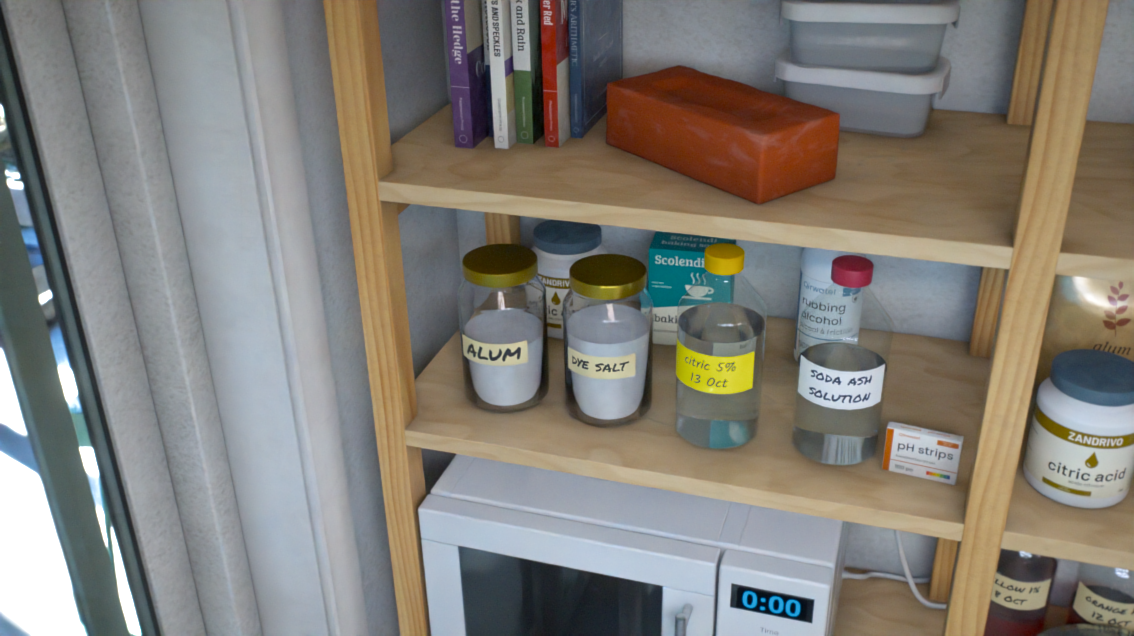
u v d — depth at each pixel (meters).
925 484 1.087
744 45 1.272
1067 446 1.026
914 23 1.075
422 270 1.406
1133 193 1.000
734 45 1.275
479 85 1.125
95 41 0.962
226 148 1.021
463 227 1.493
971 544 1.038
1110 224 0.940
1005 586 1.351
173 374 1.114
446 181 1.052
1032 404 1.210
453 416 1.206
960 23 1.192
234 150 1.019
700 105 1.034
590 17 1.128
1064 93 0.837
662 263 1.289
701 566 1.147
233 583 1.241
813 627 1.139
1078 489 1.038
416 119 1.335
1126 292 1.144
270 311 1.093
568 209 1.008
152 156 1.020
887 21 1.078
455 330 1.534
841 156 1.095
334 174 1.166
